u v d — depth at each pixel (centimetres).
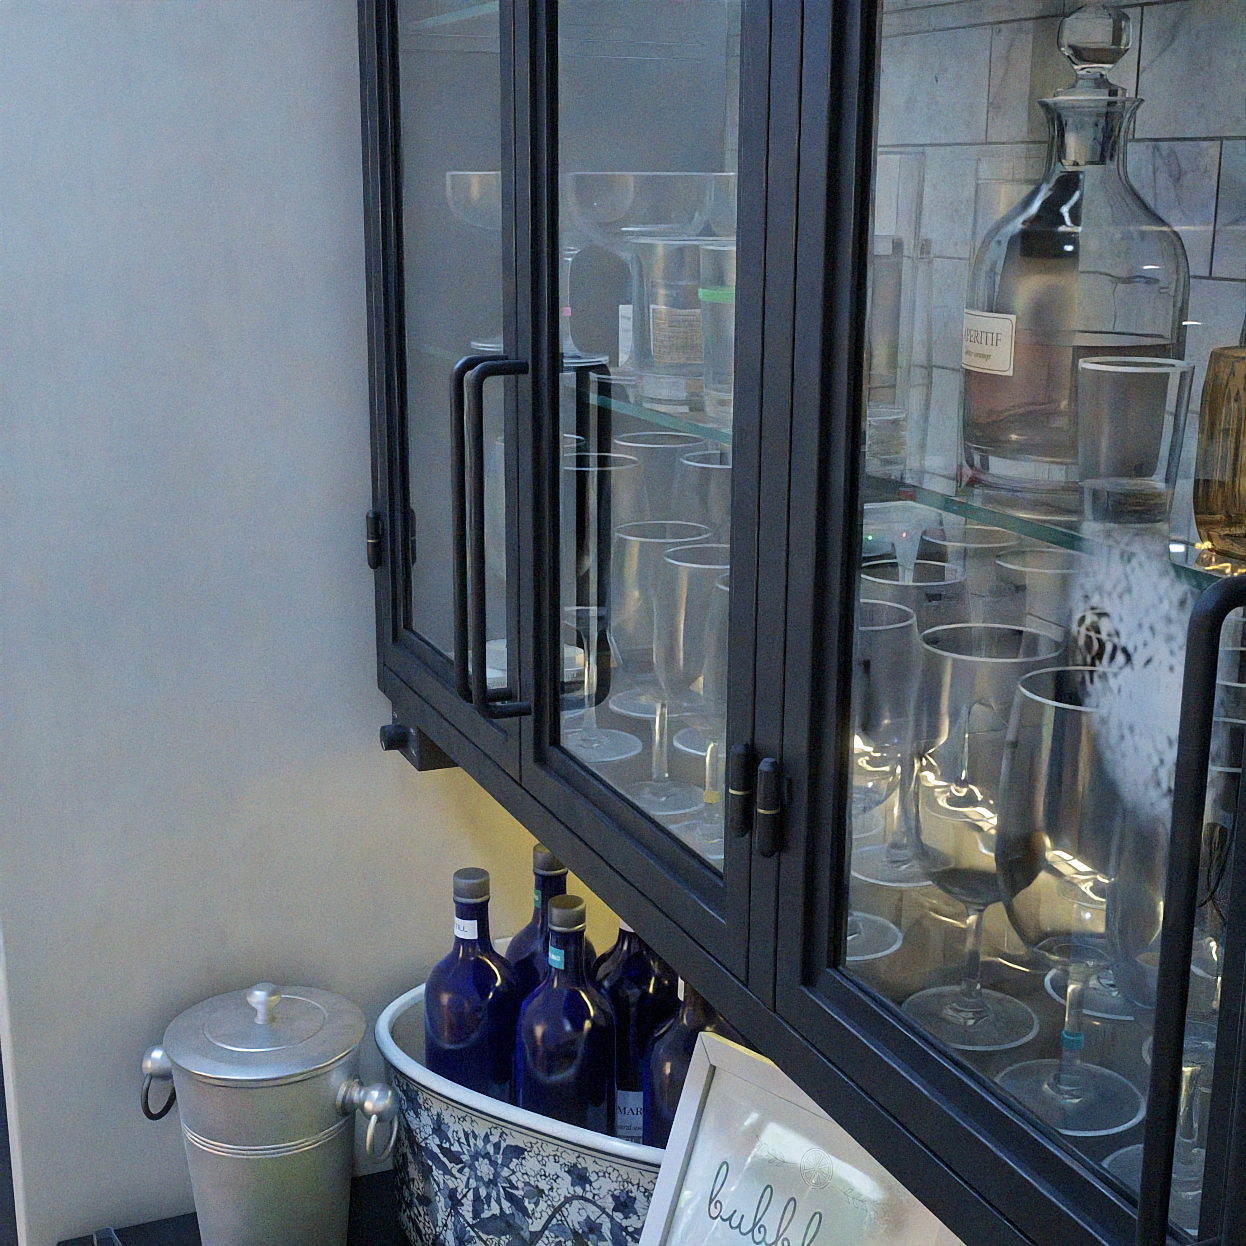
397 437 145.8
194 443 145.9
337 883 159.8
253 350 146.1
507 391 118.6
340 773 157.6
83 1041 153.7
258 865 156.5
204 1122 144.6
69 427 141.7
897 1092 79.7
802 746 84.9
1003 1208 72.6
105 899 151.6
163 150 139.8
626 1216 137.9
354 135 145.5
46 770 147.2
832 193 78.4
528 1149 141.2
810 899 86.6
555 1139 138.5
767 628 87.1
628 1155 135.5
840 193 78.1
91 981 152.8
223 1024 148.8
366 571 154.3
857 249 77.8
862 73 76.0
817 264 79.4
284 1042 145.9
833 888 85.1
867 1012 82.6
